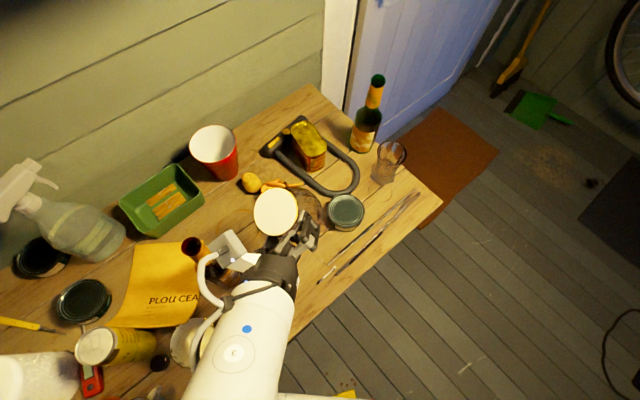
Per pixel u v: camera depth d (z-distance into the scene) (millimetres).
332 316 1350
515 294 1407
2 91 455
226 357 273
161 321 571
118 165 687
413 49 1176
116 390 576
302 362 1273
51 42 454
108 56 523
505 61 1999
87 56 495
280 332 319
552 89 1904
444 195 1598
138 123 651
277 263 389
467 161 1692
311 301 650
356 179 756
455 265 1457
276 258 396
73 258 676
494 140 1764
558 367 1289
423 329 1336
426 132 1765
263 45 725
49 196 631
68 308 596
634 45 1491
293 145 769
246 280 370
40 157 560
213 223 717
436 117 1811
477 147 1730
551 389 1253
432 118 1807
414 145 1728
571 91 1813
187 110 708
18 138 517
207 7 565
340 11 796
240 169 779
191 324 598
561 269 1461
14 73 450
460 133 1768
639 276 1456
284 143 789
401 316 1356
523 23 1793
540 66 1867
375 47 975
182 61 613
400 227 724
